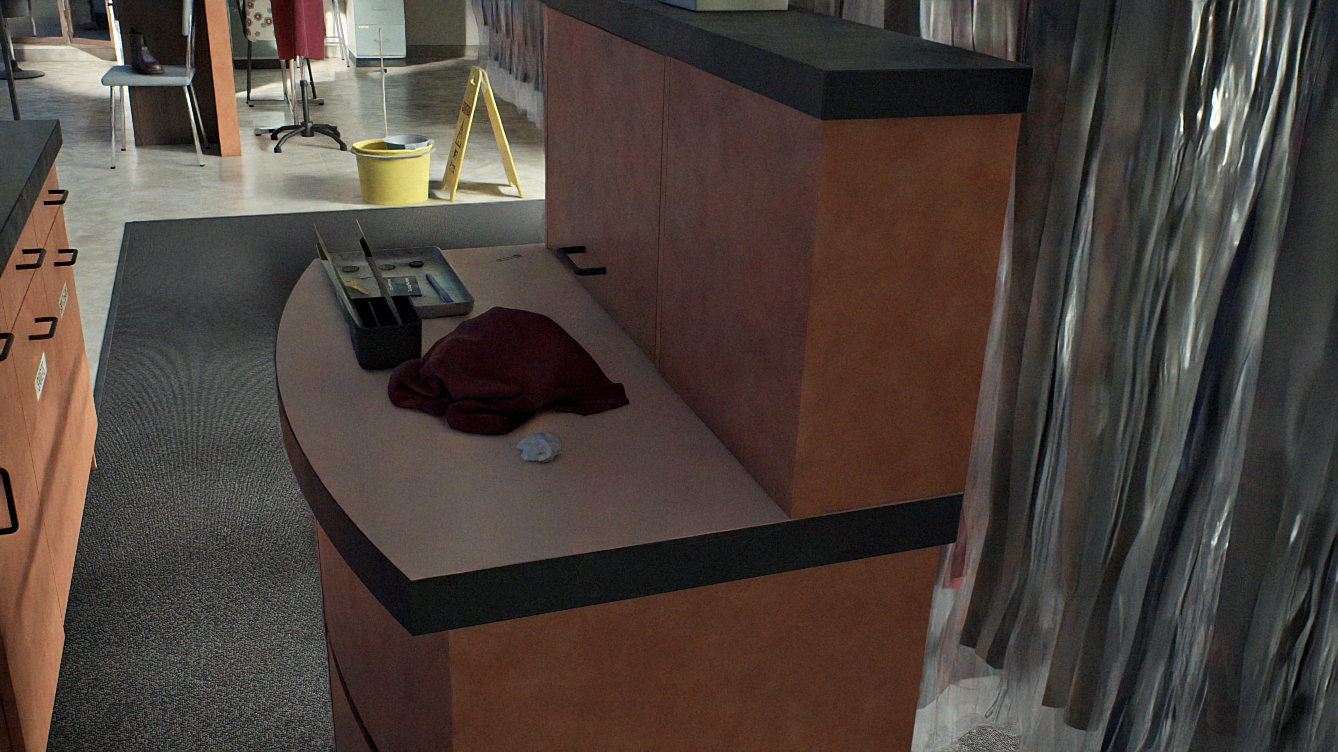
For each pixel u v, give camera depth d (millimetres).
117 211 5403
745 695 1168
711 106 1183
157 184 5871
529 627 1050
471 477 1159
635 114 1403
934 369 1098
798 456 1082
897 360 1080
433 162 6522
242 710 2269
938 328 1082
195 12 6314
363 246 1421
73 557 2499
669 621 1101
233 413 3481
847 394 1075
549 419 1288
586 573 1046
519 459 1198
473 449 1215
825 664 1190
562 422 1282
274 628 2514
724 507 1122
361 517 1081
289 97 8154
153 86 6547
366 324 1475
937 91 983
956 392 1117
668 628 1104
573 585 1046
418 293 1637
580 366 1351
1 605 1795
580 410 1309
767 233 1089
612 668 1099
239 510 2964
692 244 1271
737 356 1185
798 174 1018
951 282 1068
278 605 2593
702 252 1246
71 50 9198
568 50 1643
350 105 7966
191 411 3484
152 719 2237
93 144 6625
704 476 1178
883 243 1028
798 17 1298
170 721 2234
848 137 978
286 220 5367
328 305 1594
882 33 1187
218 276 4615
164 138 6664
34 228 2454
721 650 1136
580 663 1084
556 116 1736
